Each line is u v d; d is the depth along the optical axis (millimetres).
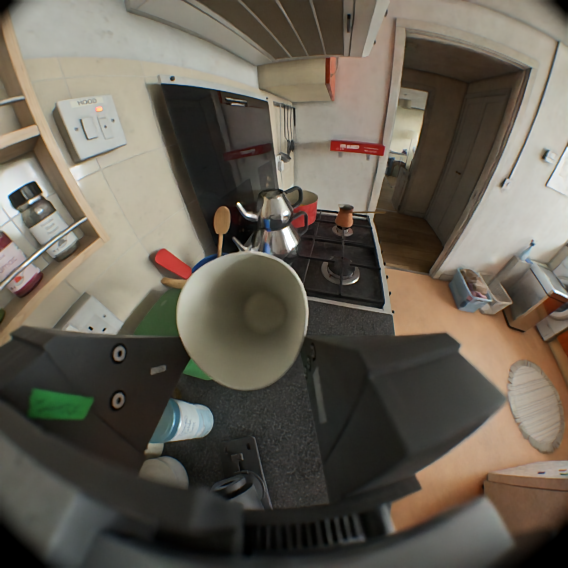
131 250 281
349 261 601
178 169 348
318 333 425
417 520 361
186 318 104
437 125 1663
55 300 153
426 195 2424
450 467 520
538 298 791
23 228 103
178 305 99
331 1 148
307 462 226
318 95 744
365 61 678
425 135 1820
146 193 287
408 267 1817
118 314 264
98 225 166
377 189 1261
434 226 2359
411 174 2291
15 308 84
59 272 125
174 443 241
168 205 349
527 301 909
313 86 559
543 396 538
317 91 650
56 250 129
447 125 1599
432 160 2023
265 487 190
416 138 4001
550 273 769
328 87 569
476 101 1080
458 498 370
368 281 559
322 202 1509
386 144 1007
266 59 437
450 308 1364
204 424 249
